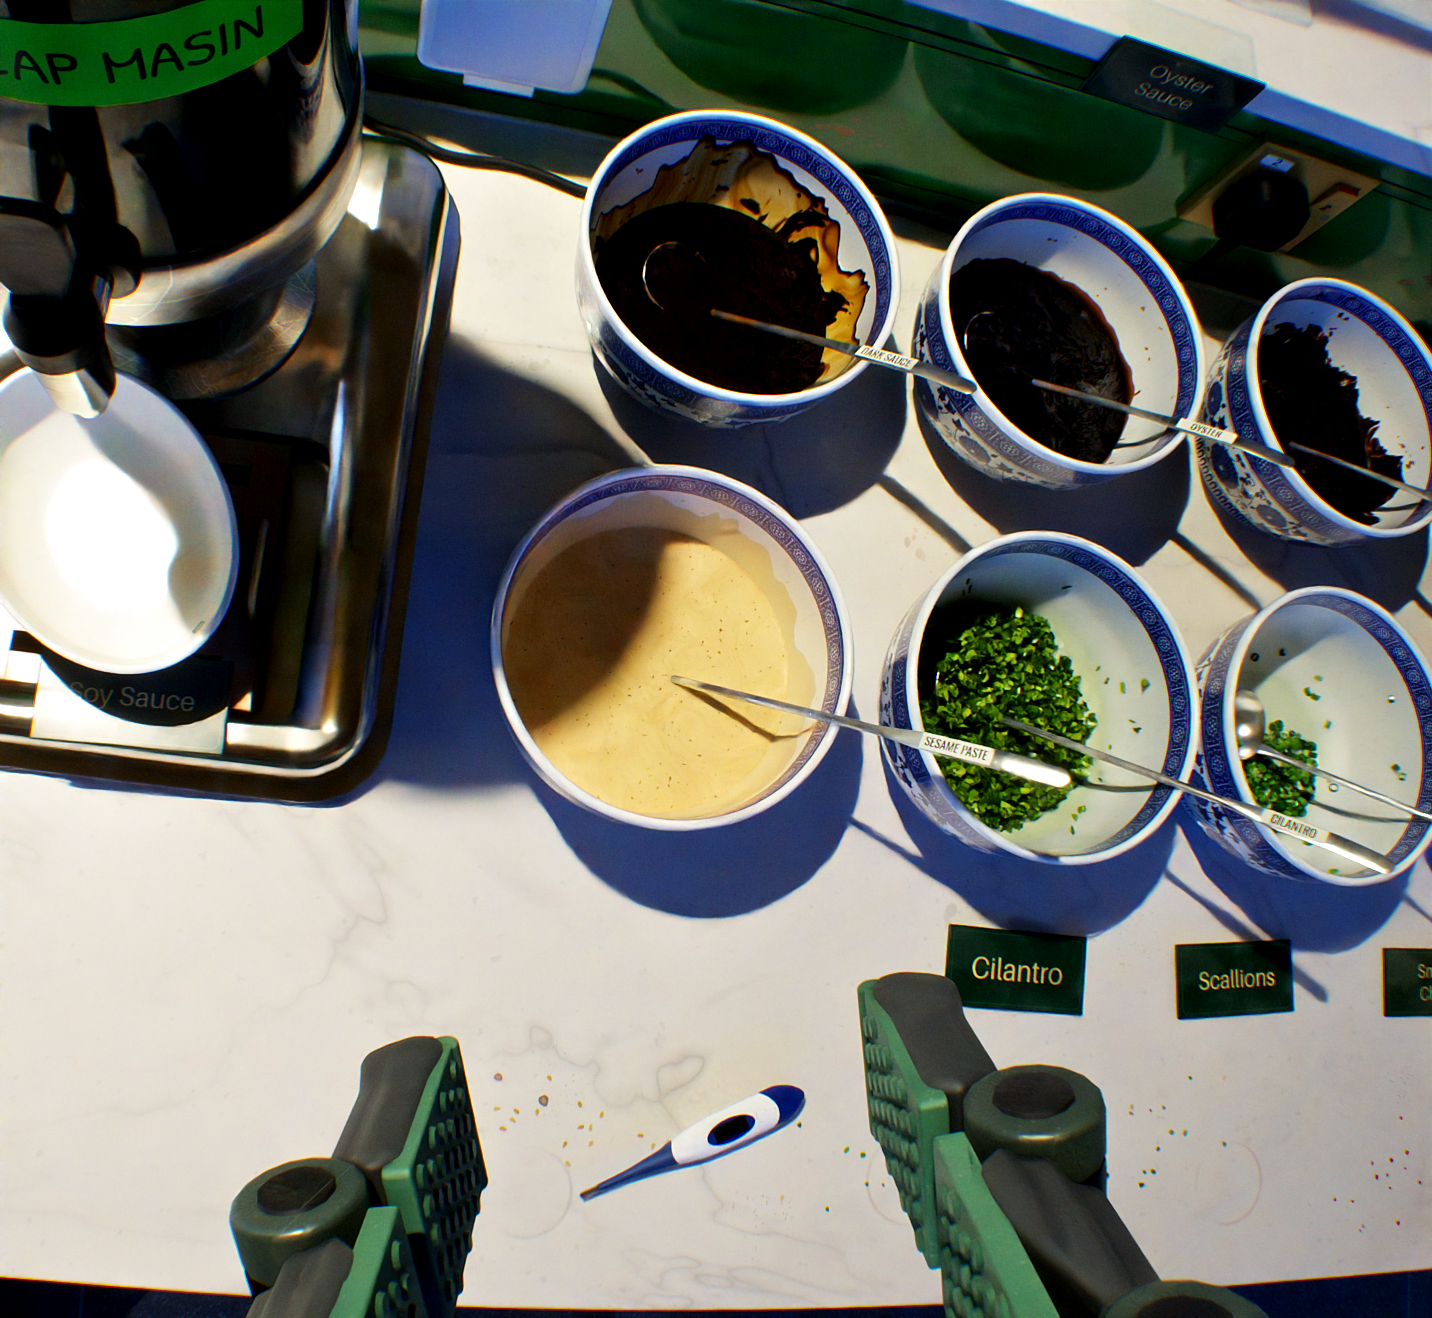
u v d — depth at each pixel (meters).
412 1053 0.160
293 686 0.603
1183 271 0.772
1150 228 0.762
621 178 0.637
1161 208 0.740
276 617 0.608
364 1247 0.121
